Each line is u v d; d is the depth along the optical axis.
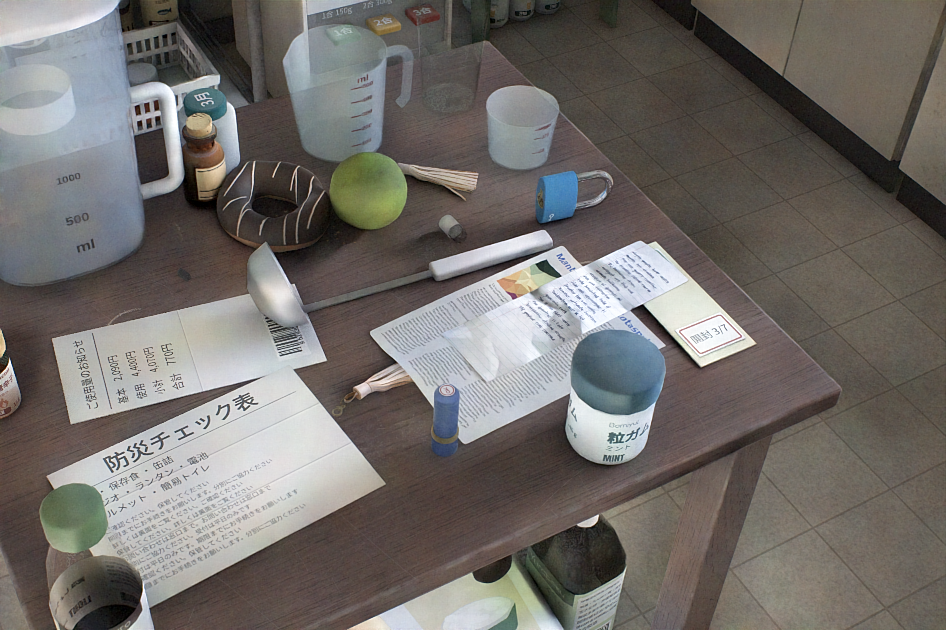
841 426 1.956
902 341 2.099
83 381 1.017
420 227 1.176
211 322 1.072
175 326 1.067
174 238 1.149
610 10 2.743
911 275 2.220
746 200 2.350
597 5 2.832
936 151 2.207
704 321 1.099
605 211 1.206
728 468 1.116
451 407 0.942
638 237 1.181
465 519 0.938
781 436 1.936
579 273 1.137
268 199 1.195
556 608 1.505
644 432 0.968
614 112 2.535
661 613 1.328
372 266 1.134
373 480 0.958
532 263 1.141
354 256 1.143
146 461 0.961
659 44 2.726
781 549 1.783
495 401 1.023
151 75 2.285
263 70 2.209
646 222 1.197
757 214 2.322
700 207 2.329
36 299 1.084
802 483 1.871
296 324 1.046
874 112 2.310
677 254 1.166
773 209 2.335
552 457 0.985
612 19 2.750
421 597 1.464
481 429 1.000
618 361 0.941
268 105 1.305
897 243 2.281
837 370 2.043
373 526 0.930
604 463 0.978
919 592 1.742
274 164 1.180
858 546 1.793
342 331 1.073
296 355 1.049
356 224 1.142
